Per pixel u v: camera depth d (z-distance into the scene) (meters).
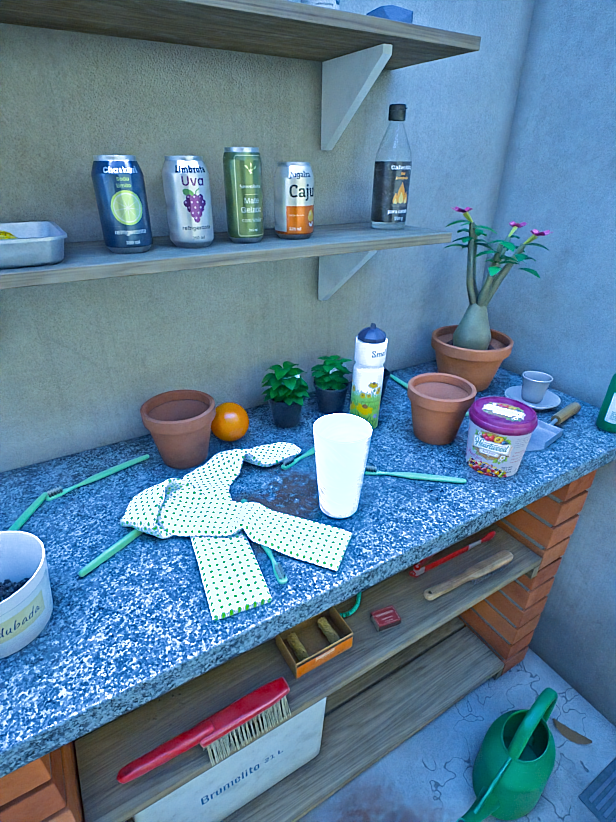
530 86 1.033
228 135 0.786
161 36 0.651
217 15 0.556
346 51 0.735
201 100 0.743
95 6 0.525
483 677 1.297
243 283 0.913
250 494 0.772
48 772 0.563
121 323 0.826
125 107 0.696
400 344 1.212
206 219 0.672
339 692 1.258
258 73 0.769
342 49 0.722
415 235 0.818
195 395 0.867
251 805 1.036
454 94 0.978
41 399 0.810
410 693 1.257
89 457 0.866
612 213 0.953
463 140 1.040
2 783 0.529
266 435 0.939
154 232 0.790
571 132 0.983
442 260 1.162
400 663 1.332
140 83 0.693
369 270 1.058
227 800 0.977
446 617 0.979
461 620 1.460
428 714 1.209
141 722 0.791
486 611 1.349
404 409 1.040
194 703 0.819
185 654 0.521
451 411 0.846
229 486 0.783
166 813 0.869
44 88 0.640
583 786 1.128
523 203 1.114
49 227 0.681
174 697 0.828
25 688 0.487
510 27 0.979
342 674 0.867
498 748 1.045
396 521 0.716
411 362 1.263
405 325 1.192
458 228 1.145
